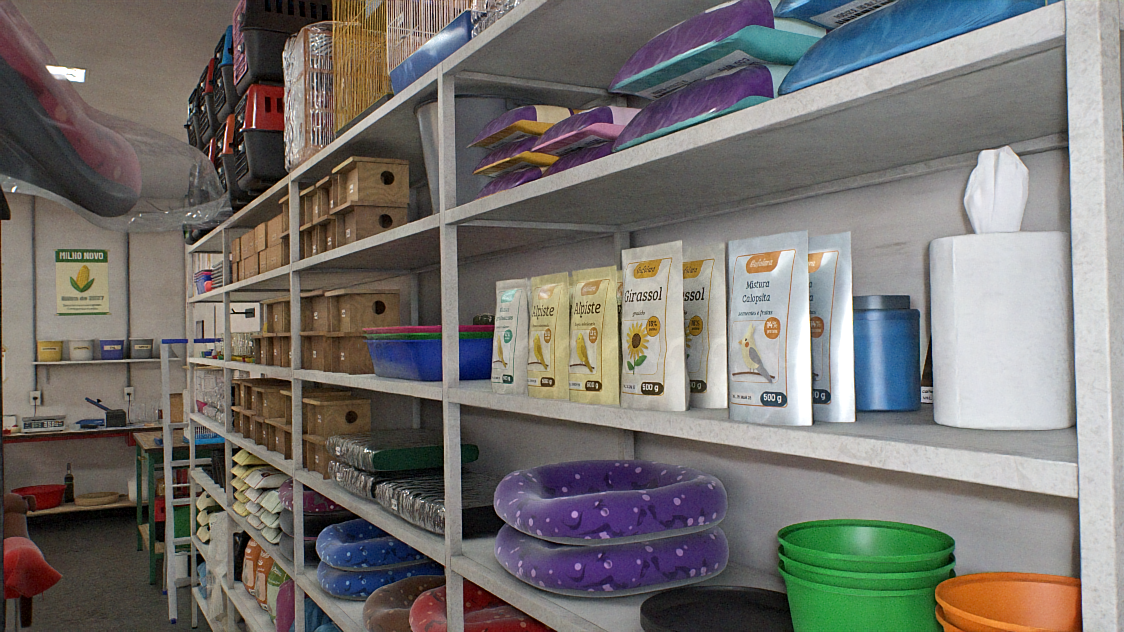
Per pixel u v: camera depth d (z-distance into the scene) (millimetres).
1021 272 860
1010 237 863
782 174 1314
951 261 897
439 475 2284
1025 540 1148
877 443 813
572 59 1691
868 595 910
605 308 1272
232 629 4028
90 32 4013
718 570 1502
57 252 8313
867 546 1074
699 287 1197
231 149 3437
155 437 6762
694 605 1325
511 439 2458
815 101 875
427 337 1952
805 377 944
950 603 868
